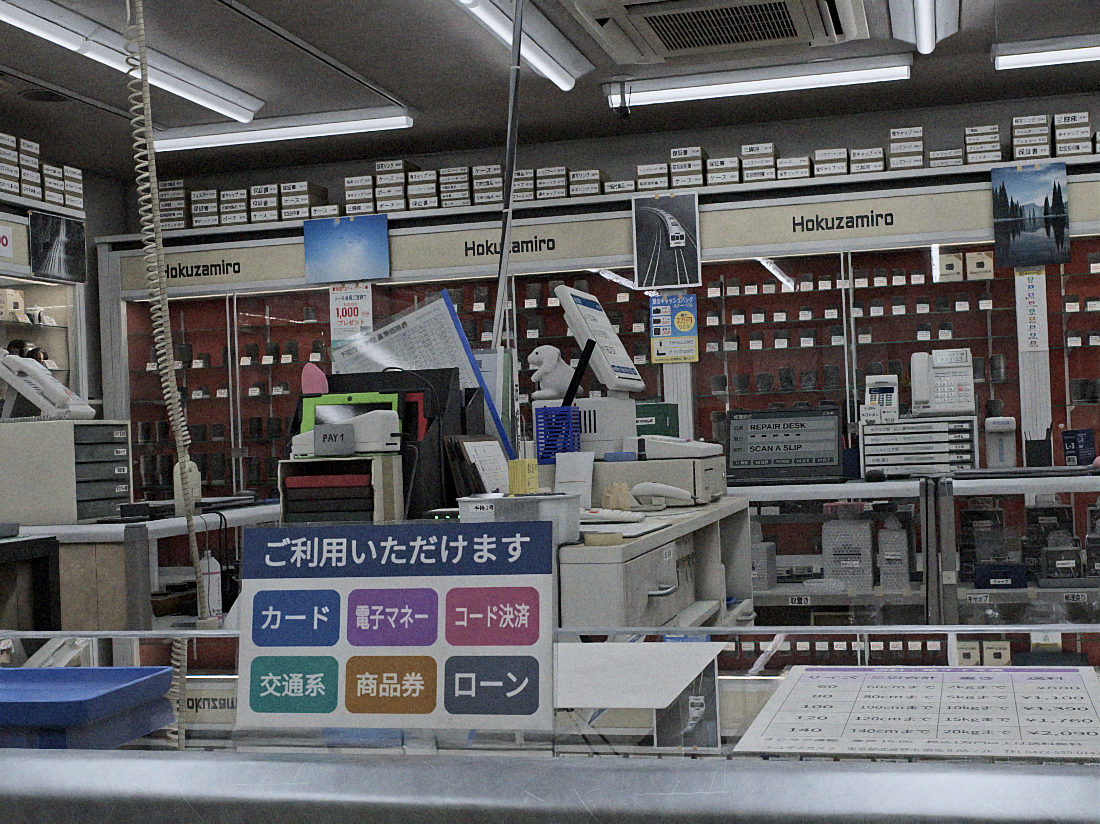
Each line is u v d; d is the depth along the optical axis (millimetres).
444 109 6451
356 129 6424
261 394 7276
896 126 6849
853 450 4789
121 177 7735
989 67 6087
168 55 5388
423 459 2612
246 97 6018
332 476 2486
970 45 5715
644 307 7108
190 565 7727
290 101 6184
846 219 6462
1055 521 4503
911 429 4677
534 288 6917
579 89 6180
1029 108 6700
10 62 5395
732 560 3858
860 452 4716
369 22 5070
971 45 5716
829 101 6605
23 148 6189
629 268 7062
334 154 7353
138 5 3728
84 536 3764
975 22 5386
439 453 2694
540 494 2432
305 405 2715
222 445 7679
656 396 6723
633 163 7162
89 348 7463
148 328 7673
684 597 3219
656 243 6638
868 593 4390
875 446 4705
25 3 4603
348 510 2482
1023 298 6264
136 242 7367
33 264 6232
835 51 5723
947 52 5810
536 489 2871
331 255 7035
